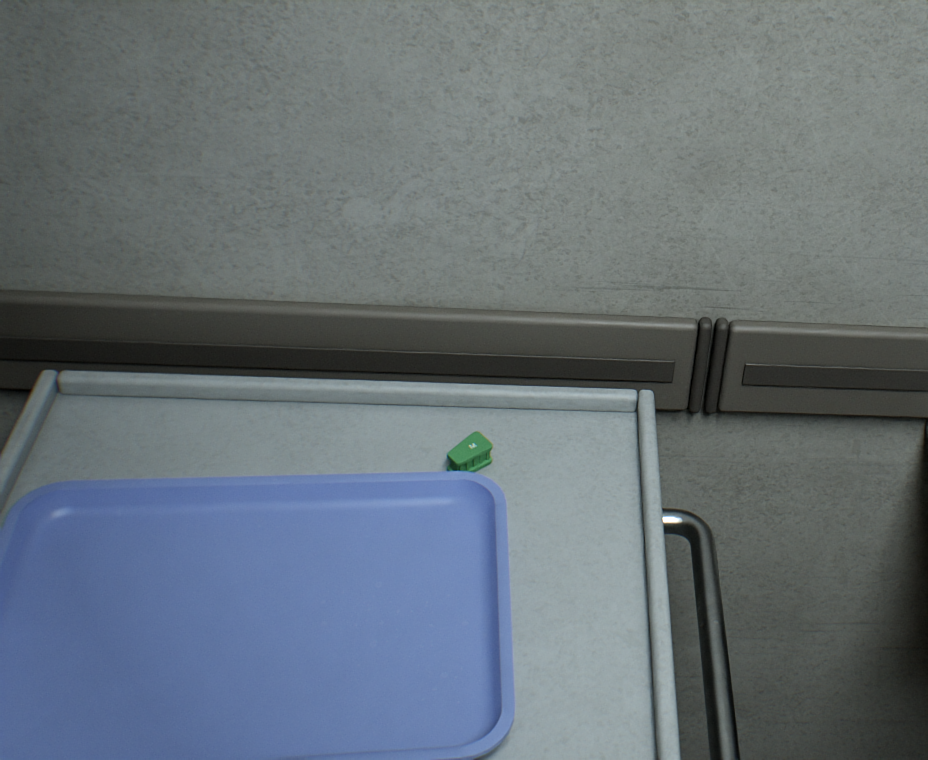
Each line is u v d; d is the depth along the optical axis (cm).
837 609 143.5
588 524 104.8
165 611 92.9
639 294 116.7
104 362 113.3
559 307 116.7
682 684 148.4
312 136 104.8
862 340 120.0
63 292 110.6
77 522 98.3
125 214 107.3
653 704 92.0
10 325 110.6
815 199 112.7
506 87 103.9
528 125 106.0
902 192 113.1
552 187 109.6
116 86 100.9
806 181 111.5
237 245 110.0
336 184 107.5
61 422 106.8
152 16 97.9
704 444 127.7
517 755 87.5
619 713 91.1
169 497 100.0
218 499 100.8
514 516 104.6
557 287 115.5
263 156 105.5
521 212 110.7
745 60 104.5
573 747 88.5
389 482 103.0
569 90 104.6
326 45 100.5
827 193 112.4
